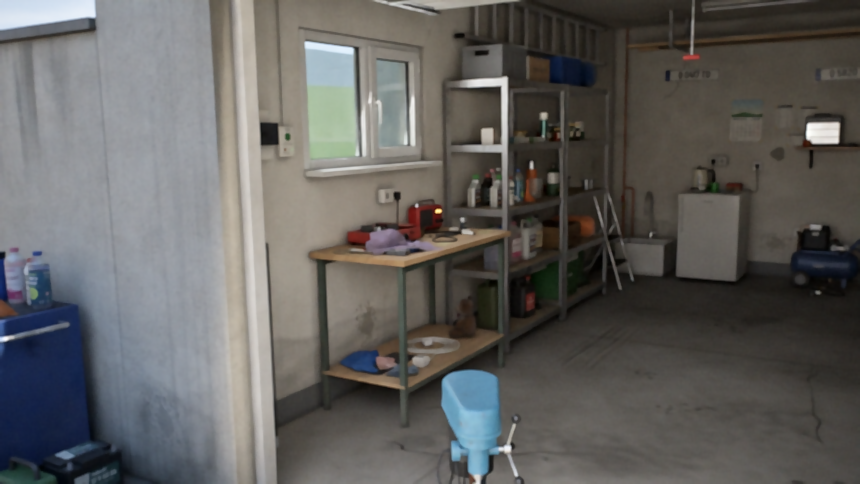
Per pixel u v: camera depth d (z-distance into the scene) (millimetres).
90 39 3071
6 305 3081
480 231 4627
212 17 2723
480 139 5511
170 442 3161
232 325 2906
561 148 5685
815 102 7048
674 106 7710
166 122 2905
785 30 7095
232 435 2956
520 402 4133
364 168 4122
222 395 2954
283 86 3709
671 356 4914
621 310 6167
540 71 5427
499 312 4700
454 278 5312
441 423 3856
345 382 4295
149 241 3053
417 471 3318
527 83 5034
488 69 4910
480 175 5547
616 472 3277
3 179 3534
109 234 3181
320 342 4084
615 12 6826
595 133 7620
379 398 4231
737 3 6150
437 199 5042
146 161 2996
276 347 3788
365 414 3995
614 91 8007
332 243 4117
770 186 7347
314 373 4057
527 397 4208
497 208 5016
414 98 4728
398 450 3539
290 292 3851
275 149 3690
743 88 7352
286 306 3832
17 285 3252
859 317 5822
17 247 3266
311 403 4047
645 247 7558
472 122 5390
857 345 5090
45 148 3331
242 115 2831
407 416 3812
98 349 3332
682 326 5645
